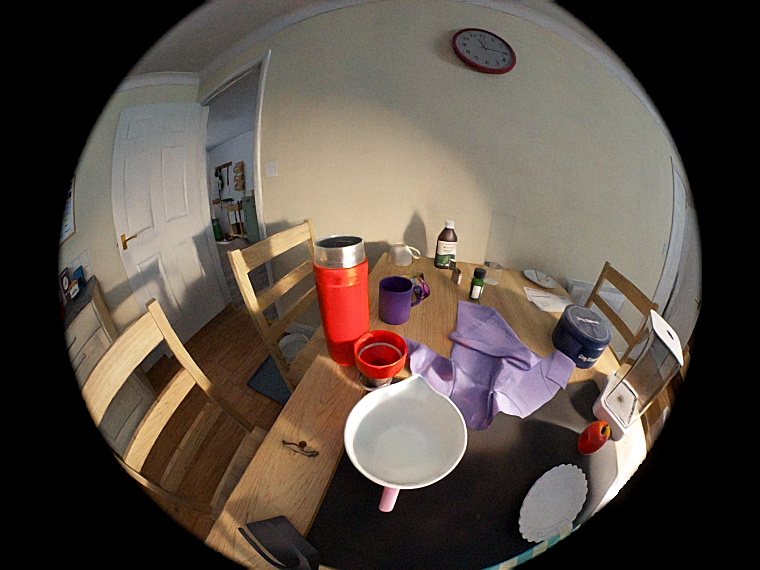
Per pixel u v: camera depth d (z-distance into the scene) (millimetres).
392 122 704
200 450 446
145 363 683
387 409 245
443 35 417
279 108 748
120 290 529
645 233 418
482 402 276
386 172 812
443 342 428
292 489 140
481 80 509
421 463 187
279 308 1339
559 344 351
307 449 207
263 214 1051
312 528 86
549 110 462
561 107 422
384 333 346
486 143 647
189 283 1180
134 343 149
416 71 562
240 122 2182
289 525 78
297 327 1381
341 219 957
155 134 489
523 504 76
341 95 680
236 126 2299
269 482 140
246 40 442
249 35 404
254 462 162
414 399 241
